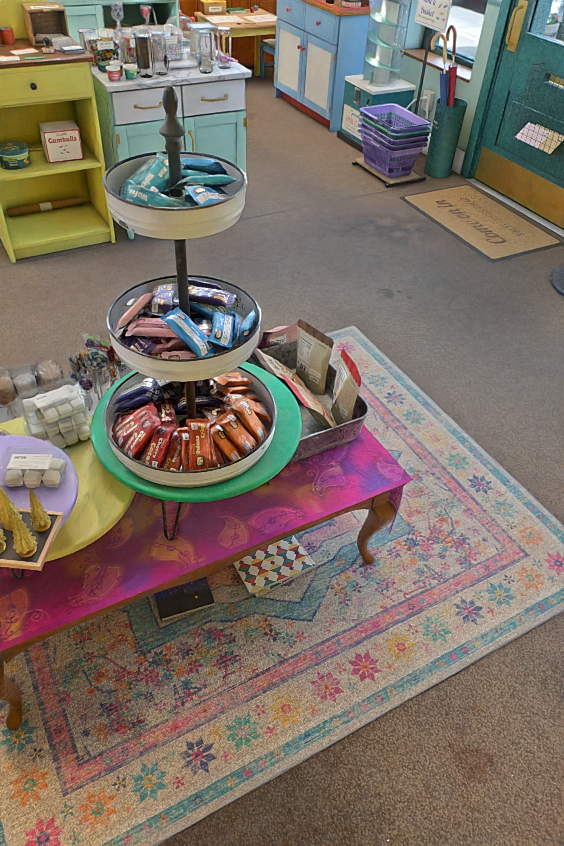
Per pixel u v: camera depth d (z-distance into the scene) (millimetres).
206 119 3311
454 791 1606
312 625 1910
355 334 3004
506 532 2200
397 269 3474
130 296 1360
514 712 1757
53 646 1822
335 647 1863
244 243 3598
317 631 1896
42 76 2843
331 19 4482
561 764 1665
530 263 3597
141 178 1083
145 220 1039
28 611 1443
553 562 2119
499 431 2577
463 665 1843
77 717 1684
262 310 3121
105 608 1468
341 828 1534
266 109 5255
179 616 1909
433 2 3806
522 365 2904
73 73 2895
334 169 4424
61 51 2909
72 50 2882
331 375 1991
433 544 2148
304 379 2037
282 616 1926
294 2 4804
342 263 3491
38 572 1516
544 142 3744
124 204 1039
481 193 4239
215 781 1589
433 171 4387
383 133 4098
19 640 1392
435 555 2116
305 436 1890
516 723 1736
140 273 3312
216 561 1572
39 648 1815
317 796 1582
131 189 1052
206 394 1540
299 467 1804
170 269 3355
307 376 2017
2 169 3103
